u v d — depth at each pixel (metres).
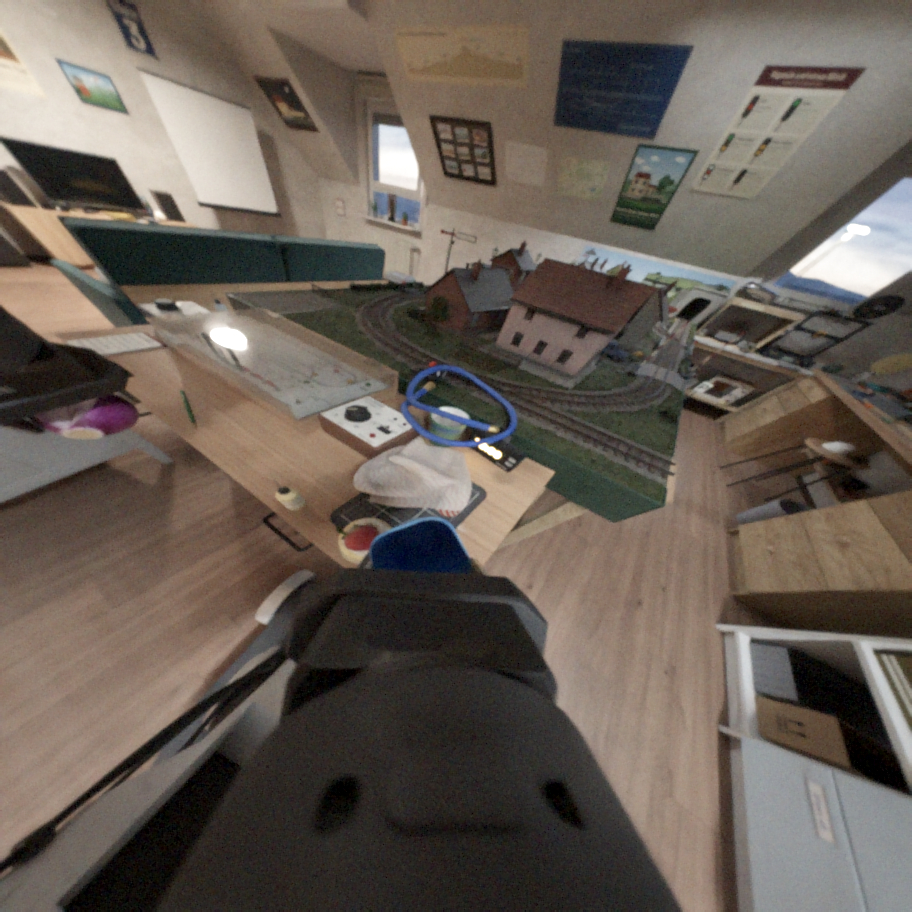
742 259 2.085
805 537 1.139
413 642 0.086
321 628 0.091
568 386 0.785
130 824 0.178
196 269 1.381
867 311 1.819
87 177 2.380
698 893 0.615
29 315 1.864
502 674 0.077
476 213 2.925
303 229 3.976
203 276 1.424
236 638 0.800
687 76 1.402
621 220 2.249
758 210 1.766
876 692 0.673
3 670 0.675
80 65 2.132
